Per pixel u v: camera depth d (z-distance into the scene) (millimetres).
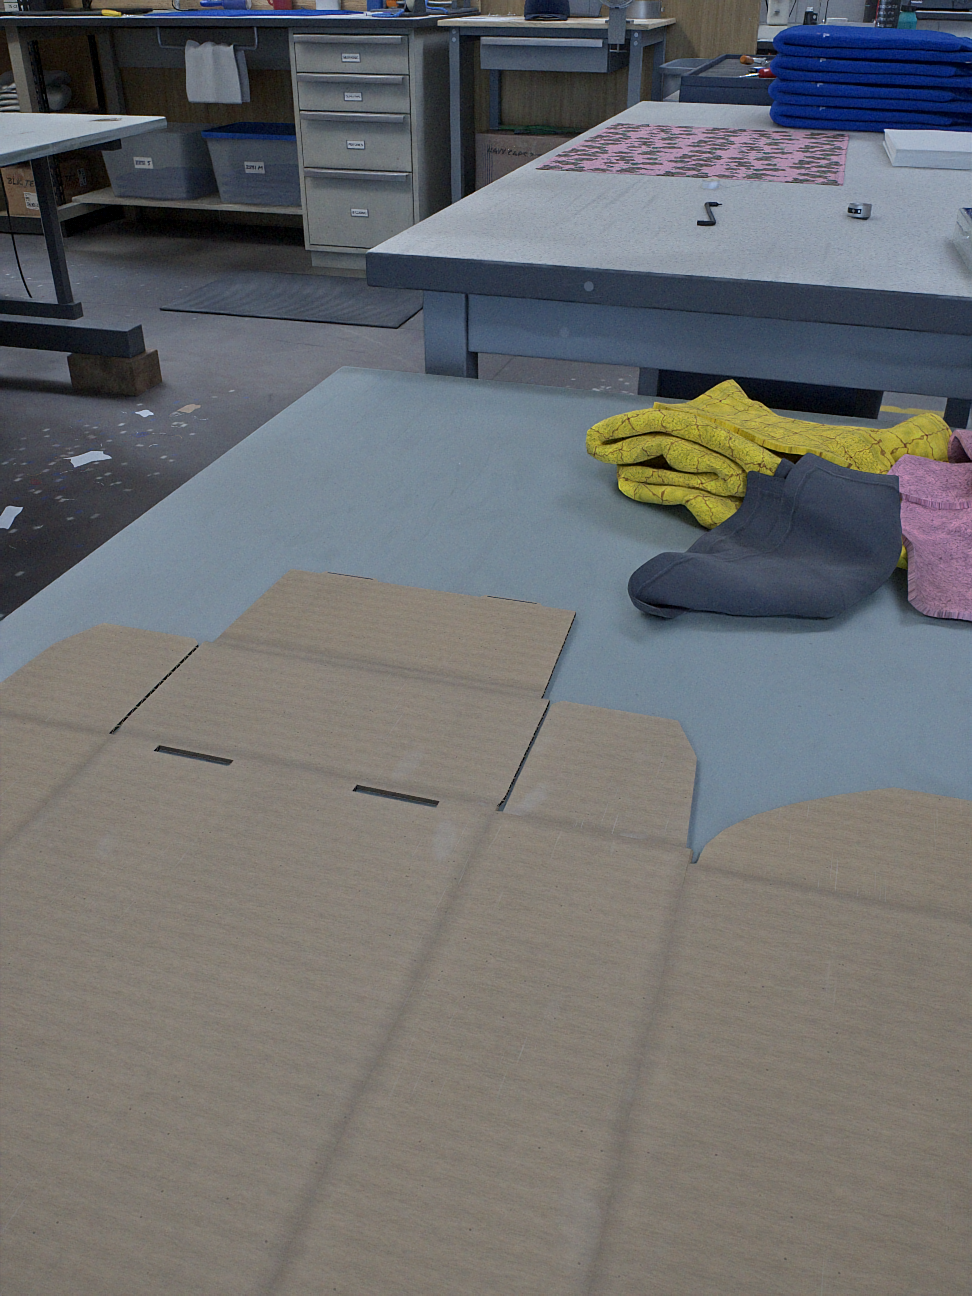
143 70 5068
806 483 630
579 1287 282
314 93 4192
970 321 834
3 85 5038
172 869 413
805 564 602
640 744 480
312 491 714
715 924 390
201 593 599
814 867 415
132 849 422
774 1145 317
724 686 523
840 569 595
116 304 4081
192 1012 357
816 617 578
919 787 460
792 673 533
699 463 664
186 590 602
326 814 440
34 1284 282
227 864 416
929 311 839
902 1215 298
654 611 565
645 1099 330
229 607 586
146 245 4936
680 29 4363
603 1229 296
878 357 900
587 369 3425
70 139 2409
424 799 450
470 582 610
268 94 4961
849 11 5955
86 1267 286
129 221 5372
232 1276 284
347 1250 290
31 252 4832
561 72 4569
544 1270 286
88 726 490
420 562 630
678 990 365
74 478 2704
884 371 904
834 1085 334
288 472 740
